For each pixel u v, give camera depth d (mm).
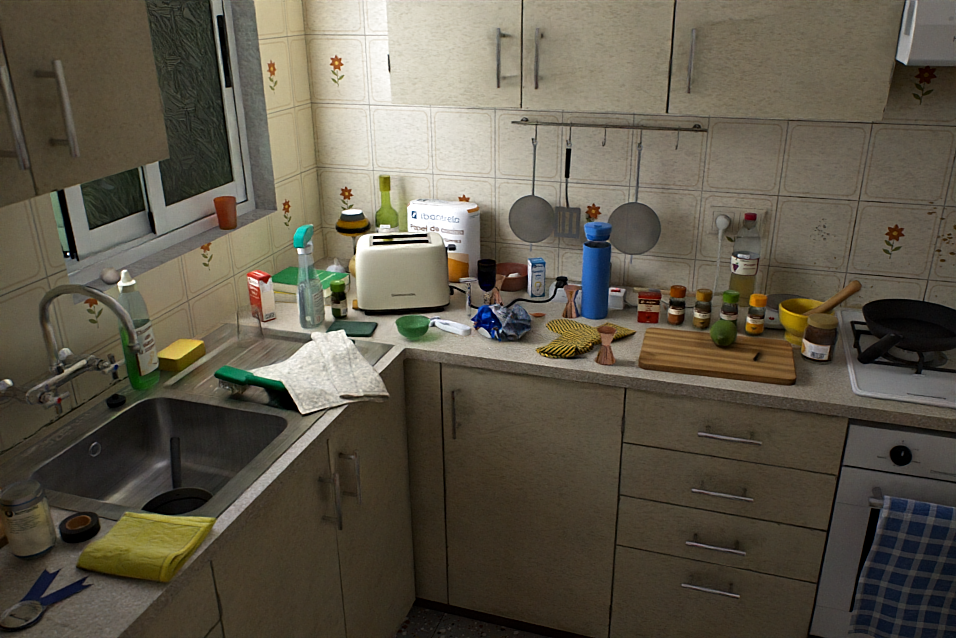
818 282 2217
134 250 1940
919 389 1747
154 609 1184
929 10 1512
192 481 1738
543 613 2192
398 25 1982
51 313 1630
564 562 2105
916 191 2056
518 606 2210
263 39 2220
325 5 2364
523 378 1937
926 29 1514
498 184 2402
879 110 1722
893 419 1687
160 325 1948
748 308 2031
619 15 1815
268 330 2102
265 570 1488
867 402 1716
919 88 1969
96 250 1873
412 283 2164
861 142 2054
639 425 1886
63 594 1192
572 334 2044
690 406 1827
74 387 1710
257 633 1486
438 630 2336
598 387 1883
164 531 1315
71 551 1286
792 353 1905
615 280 2399
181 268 1998
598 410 1906
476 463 2075
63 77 1138
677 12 1775
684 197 2245
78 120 1227
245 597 1432
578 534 2057
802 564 1888
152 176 1982
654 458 1906
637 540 2008
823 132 2073
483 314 2070
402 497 2118
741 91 1794
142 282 1872
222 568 1353
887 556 1737
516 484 2060
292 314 2211
